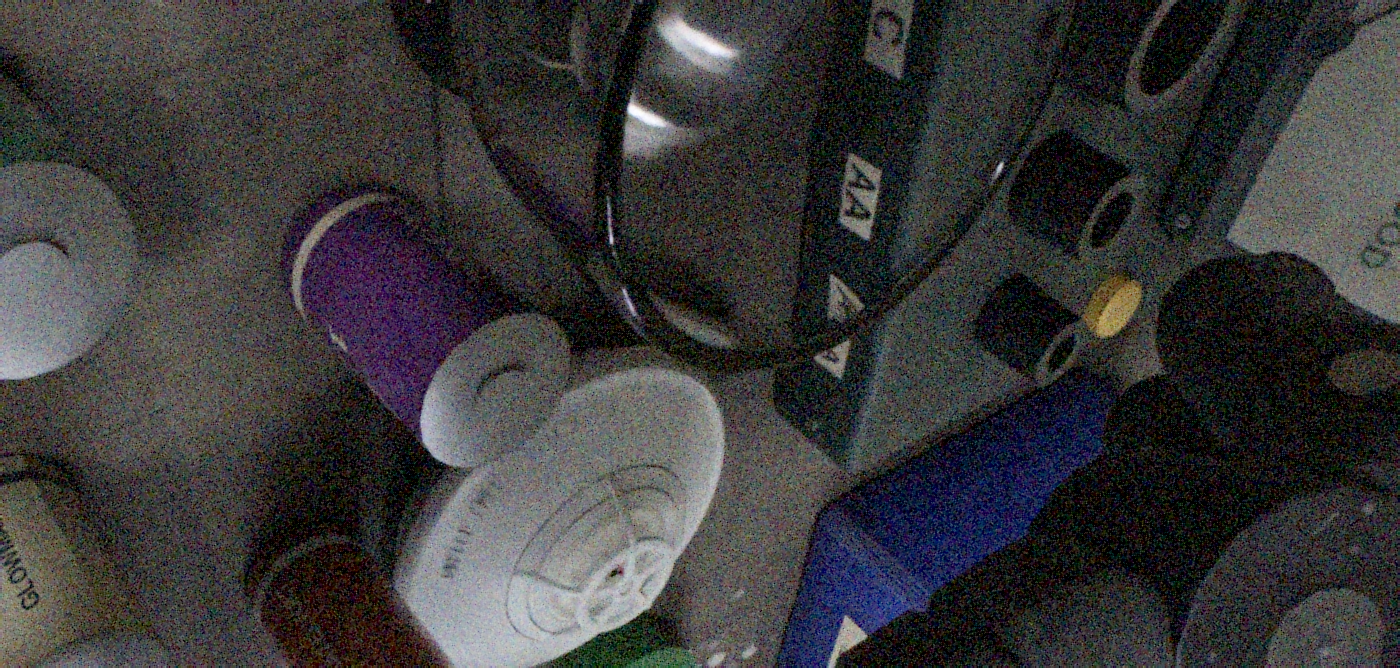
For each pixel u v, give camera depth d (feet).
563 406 0.965
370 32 0.725
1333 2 0.813
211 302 0.826
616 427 0.986
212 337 0.847
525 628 1.096
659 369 0.985
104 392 0.841
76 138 0.698
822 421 1.114
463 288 0.704
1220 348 0.276
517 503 0.995
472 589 1.052
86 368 0.821
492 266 0.909
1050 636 0.174
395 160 0.803
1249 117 0.904
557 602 1.073
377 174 0.806
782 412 1.170
